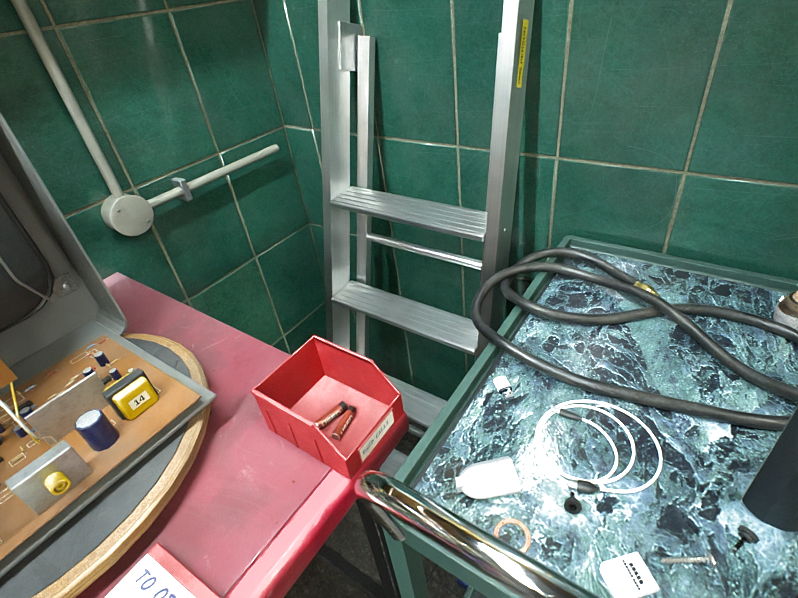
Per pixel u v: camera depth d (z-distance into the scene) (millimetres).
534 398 553
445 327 894
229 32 949
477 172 889
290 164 1175
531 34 702
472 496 448
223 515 455
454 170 916
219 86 961
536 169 817
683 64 617
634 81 659
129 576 407
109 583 413
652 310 640
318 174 1154
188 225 983
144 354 595
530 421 527
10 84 685
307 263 1322
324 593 1115
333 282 1009
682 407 507
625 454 482
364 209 875
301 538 430
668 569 391
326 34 799
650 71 642
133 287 829
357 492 346
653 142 688
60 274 633
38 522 402
